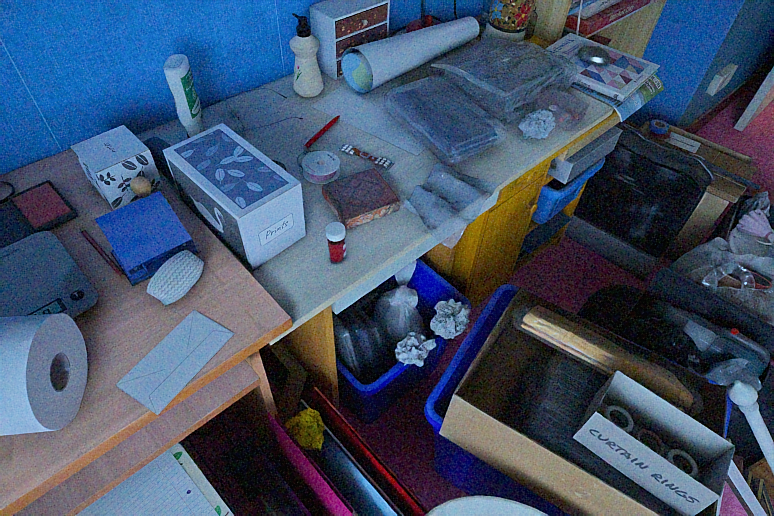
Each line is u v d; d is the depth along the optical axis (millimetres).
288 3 1170
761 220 1559
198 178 814
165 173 996
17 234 851
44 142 984
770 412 1254
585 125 1172
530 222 1590
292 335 1168
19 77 893
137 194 853
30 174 955
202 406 753
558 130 1155
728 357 1309
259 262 854
